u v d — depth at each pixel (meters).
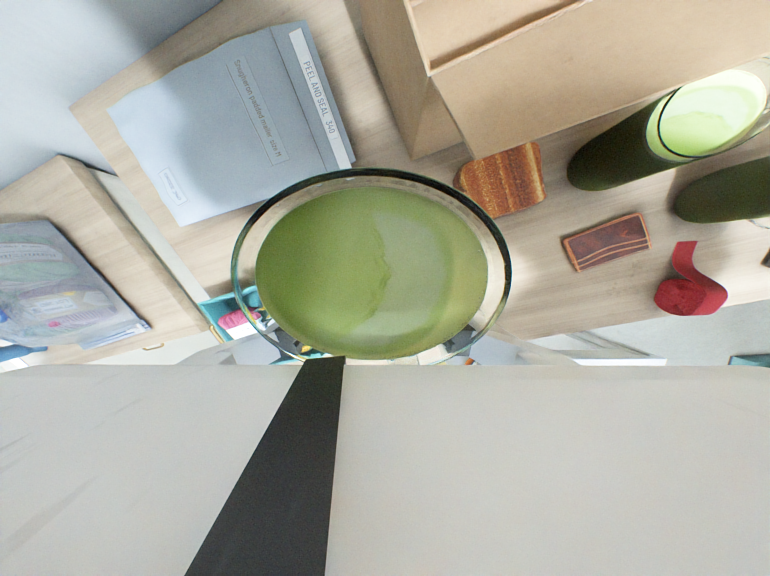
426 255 0.060
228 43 0.219
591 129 0.229
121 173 0.310
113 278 0.427
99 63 0.259
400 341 0.072
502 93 0.127
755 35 0.102
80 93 0.284
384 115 0.247
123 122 0.258
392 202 0.054
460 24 0.209
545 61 0.123
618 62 0.115
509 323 0.317
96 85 0.281
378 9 0.166
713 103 0.154
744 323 1.066
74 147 0.357
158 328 0.459
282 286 0.066
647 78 0.111
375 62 0.225
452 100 0.134
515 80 0.126
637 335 1.152
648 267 0.268
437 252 0.059
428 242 0.058
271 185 0.266
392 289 0.065
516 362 0.056
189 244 0.336
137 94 0.245
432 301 0.066
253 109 0.233
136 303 0.442
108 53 0.253
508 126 0.126
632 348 0.470
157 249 0.445
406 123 0.216
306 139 0.244
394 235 0.058
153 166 0.271
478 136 0.130
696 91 0.153
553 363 0.051
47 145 0.341
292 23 0.216
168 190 0.278
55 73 0.257
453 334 0.069
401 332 0.071
